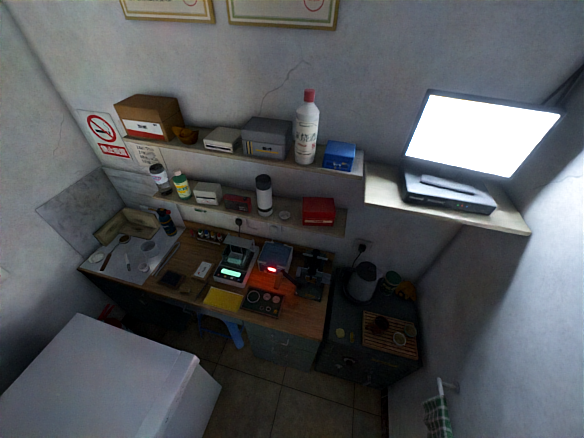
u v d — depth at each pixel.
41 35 0.926
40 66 1.021
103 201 1.434
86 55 0.937
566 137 0.625
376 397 1.577
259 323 1.162
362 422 1.482
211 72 0.858
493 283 0.786
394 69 0.711
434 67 0.682
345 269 1.232
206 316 1.942
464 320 0.895
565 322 0.539
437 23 0.617
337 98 0.809
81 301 1.421
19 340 1.138
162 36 0.815
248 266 1.314
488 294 0.799
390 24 0.643
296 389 1.600
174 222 1.581
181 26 0.779
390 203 0.749
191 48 0.819
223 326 1.888
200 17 0.731
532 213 0.687
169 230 1.493
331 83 0.782
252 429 1.447
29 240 1.106
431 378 1.034
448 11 0.596
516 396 0.622
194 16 0.734
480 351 0.783
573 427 0.480
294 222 1.057
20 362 1.159
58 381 0.901
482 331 0.792
